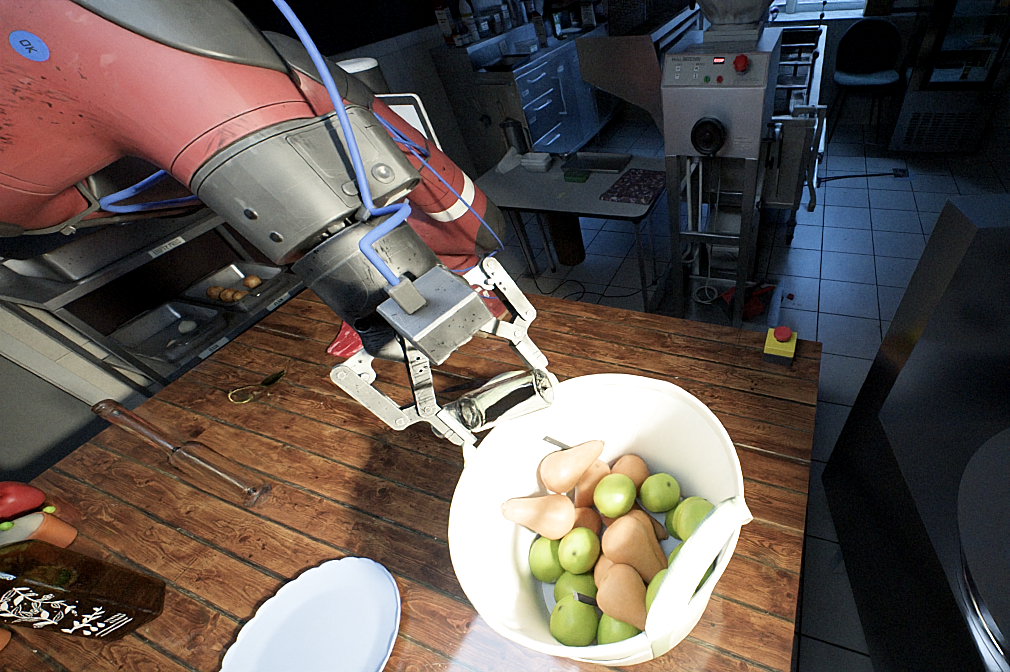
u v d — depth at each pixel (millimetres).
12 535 760
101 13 186
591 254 2758
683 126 1396
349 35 2242
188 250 1782
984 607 631
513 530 647
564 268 2667
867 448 950
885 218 2791
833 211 2905
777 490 792
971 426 897
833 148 3649
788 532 737
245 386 1051
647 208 1613
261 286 1656
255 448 954
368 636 670
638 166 1898
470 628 671
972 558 606
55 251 1180
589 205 1667
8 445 1435
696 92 1312
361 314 266
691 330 1117
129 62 195
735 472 513
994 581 584
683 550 385
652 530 674
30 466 1486
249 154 219
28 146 201
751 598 671
